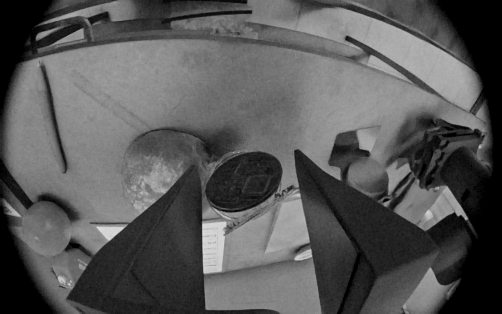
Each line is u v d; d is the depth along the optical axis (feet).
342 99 0.615
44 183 0.576
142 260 0.167
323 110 0.634
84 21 0.497
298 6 2.535
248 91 0.536
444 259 0.410
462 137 0.513
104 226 0.844
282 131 0.665
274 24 2.715
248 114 0.590
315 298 1.723
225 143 0.651
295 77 0.530
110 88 0.431
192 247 0.284
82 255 0.962
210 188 0.336
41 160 0.502
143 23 1.809
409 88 0.627
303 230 1.284
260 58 0.474
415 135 0.873
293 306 1.650
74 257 0.869
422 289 1.737
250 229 1.156
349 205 0.185
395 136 0.831
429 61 3.534
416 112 0.740
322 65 0.515
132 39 0.381
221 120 0.586
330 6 2.563
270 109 0.593
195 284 0.264
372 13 1.837
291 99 0.581
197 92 0.506
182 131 0.583
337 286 0.179
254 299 1.673
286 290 1.773
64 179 0.592
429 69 3.721
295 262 2.013
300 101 0.592
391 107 0.684
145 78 0.443
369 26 2.856
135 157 0.475
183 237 0.263
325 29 2.864
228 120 0.591
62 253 0.804
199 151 0.552
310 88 0.565
